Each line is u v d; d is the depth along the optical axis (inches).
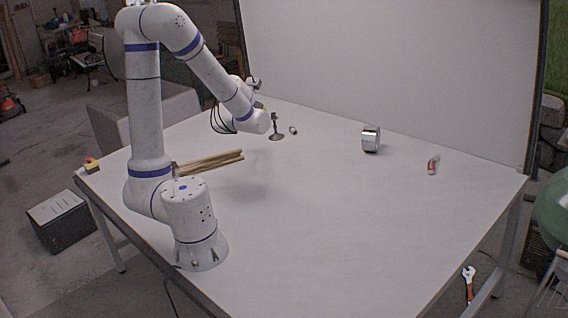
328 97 96.55
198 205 53.96
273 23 99.26
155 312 90.17
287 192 71.91
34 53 348.78
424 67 74.88
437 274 51.27
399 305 47.97
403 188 68.63
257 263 57.58
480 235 56.15
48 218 110.19
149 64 53.52
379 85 84.40
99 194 78.78
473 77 68.38
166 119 125.83
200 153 88.46
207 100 203.39
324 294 51.20
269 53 105.01
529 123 63.87
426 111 78.65
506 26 60.08
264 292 52.71
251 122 65.94
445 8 66.64
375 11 77.32
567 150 76.80
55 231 109.56
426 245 56.21
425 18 70.31
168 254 61.24
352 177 73.46
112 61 265.16
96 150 170.00
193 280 55.95
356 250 57.39
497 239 96.23
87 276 102.54
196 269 57.06
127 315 89.88
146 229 67.26
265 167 80.11
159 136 57.21
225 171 80.62
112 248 98.48
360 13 80.04
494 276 75.32
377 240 58.57
